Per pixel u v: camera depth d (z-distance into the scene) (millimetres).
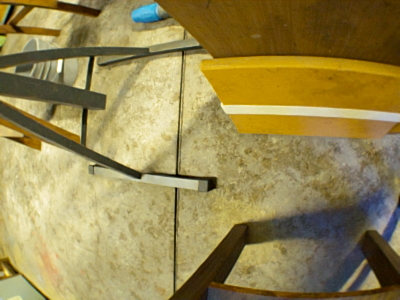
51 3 605
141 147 733
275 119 479
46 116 969
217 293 301
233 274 610
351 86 292
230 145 624
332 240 506
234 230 561
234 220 615
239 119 515
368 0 123
